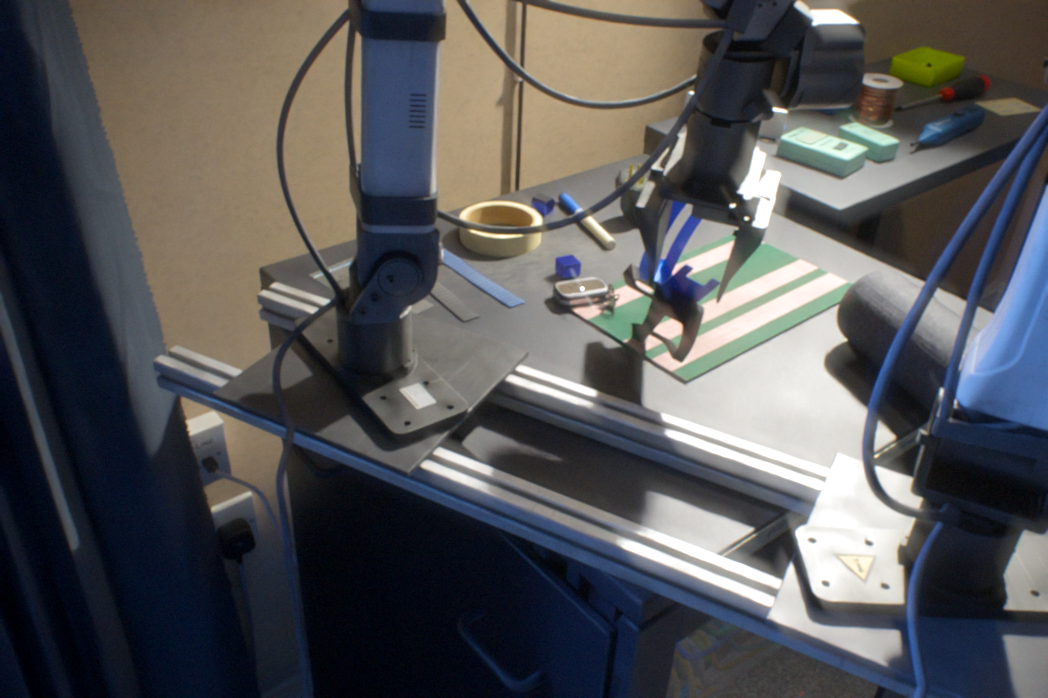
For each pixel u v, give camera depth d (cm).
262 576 139.4
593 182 129.1
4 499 93.7
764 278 108.3
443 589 95.2
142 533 108.5
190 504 109.5
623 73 139.0
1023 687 59.6
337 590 121.3
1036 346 54.4
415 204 72.8
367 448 75.9
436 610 98.3
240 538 128.5
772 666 129.1
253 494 131.1
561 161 139.2
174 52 97.4
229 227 110.3
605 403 83.4
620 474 80.1
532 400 84.9
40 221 85.1
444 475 74.5
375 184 72.3
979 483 63.4
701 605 67.8
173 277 108.7
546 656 82.6
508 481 74.3
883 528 70.8
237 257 112.8
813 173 130.2
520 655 86.5
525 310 101.1
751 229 77.2
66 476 97.3
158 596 115.2
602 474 80.0
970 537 60.9
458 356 87.1
